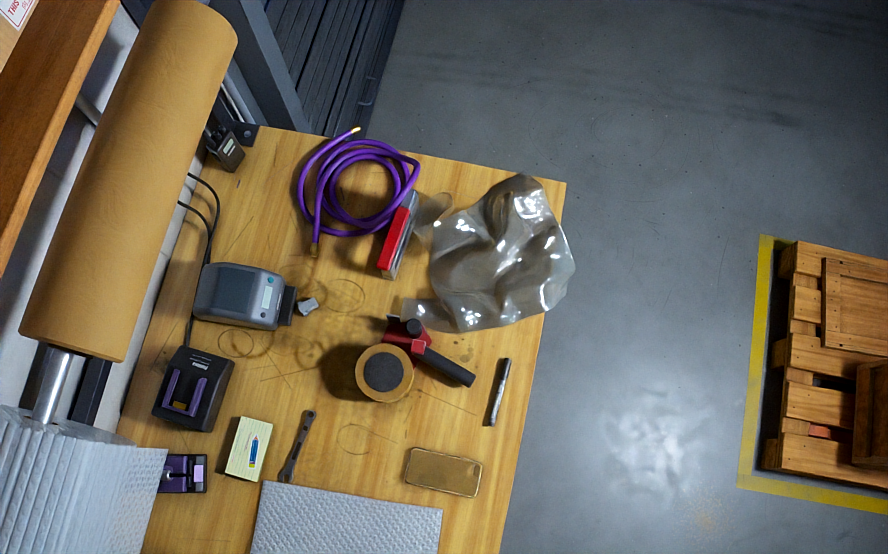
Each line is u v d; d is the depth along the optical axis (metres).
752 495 2.004
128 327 0.734
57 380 0.694
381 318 1.271
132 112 0.741
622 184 2.321
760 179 2.323
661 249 2.249
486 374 1.237
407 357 1.195
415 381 1.235
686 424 2.075
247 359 1.250
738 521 1.982
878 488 1.978
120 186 0.720
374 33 2.357
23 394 0.914
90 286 0.689
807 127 2.386
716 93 2.430
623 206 2.297
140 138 0.738
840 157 2.348
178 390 1.176
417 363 1.242
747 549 1.956
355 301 1.281
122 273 0.715
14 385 0.890
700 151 2.357
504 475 1.183
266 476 1.186
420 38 2.510
